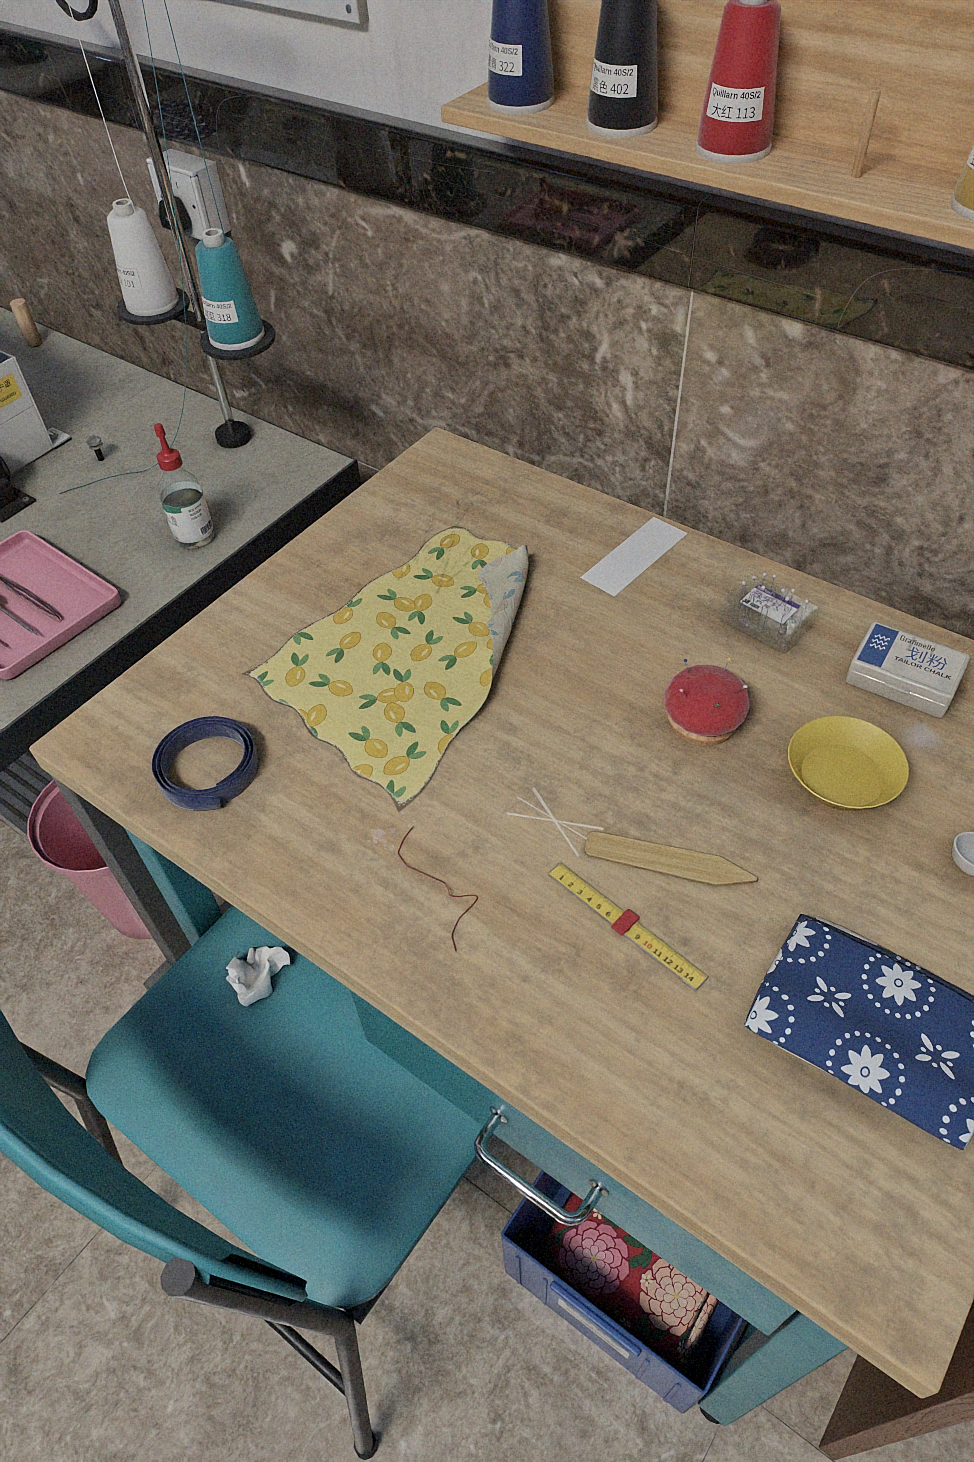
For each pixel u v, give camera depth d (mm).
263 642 999
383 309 1239
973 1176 655
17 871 1764
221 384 1201
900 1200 648
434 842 839
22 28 1313
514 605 992
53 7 1271
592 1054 717
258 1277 664
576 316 1072
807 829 833
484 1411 1231
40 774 1817
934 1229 636
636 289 1006
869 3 739
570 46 893
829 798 847
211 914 1176
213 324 1070
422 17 976
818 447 999
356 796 873
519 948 773
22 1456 1220
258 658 985
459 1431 1219
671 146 829
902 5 728
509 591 1003
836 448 987
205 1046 1068
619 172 949
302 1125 1011
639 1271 1245
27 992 1614
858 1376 1183
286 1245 942
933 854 812
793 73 800
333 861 831
